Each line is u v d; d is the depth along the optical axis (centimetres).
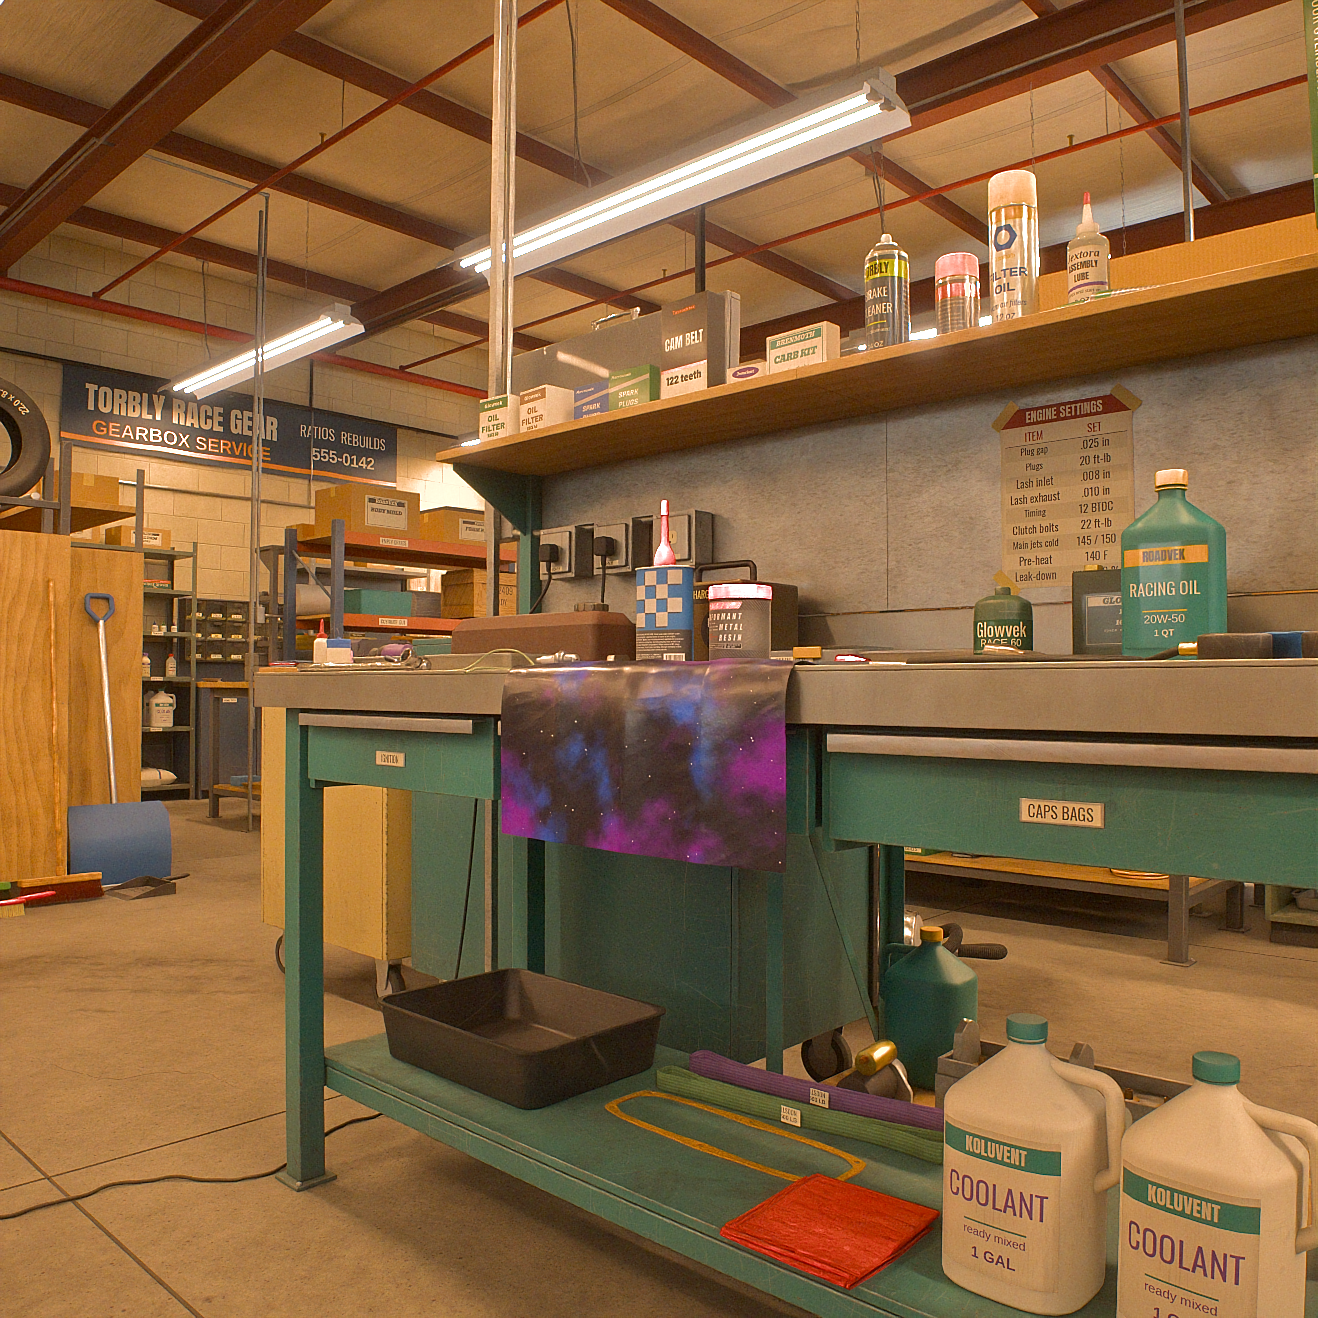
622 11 519.4
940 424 173.6
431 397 1063.3
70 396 816.6
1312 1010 290.9
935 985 204.6
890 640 180.0
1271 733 83.9
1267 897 369.1
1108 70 585.3
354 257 855.8
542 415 210.7
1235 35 544.9
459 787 160.3
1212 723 86.9
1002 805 103.7
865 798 113.9
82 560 494.6
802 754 119.4
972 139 664.3
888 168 699.9
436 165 702.1
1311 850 85.6
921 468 175.8
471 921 261.4
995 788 104.2
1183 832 92.4
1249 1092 232.2
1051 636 161.5
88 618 496.3
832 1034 238.1
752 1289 157.3
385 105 544.2
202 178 715.8
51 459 486.4
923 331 549.9
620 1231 174.8
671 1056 195.2
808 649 169.2
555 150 690.6
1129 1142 107.3
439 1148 206.5
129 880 466.4
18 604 438.5
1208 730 87.1
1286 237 145.3
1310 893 390.4
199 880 490.0
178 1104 225.7
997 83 540.9
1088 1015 290.9
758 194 745.6
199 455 890.3
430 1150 205.6
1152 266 157.4
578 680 135.6
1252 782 88.7
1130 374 153.3
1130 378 153.3
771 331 980.3
